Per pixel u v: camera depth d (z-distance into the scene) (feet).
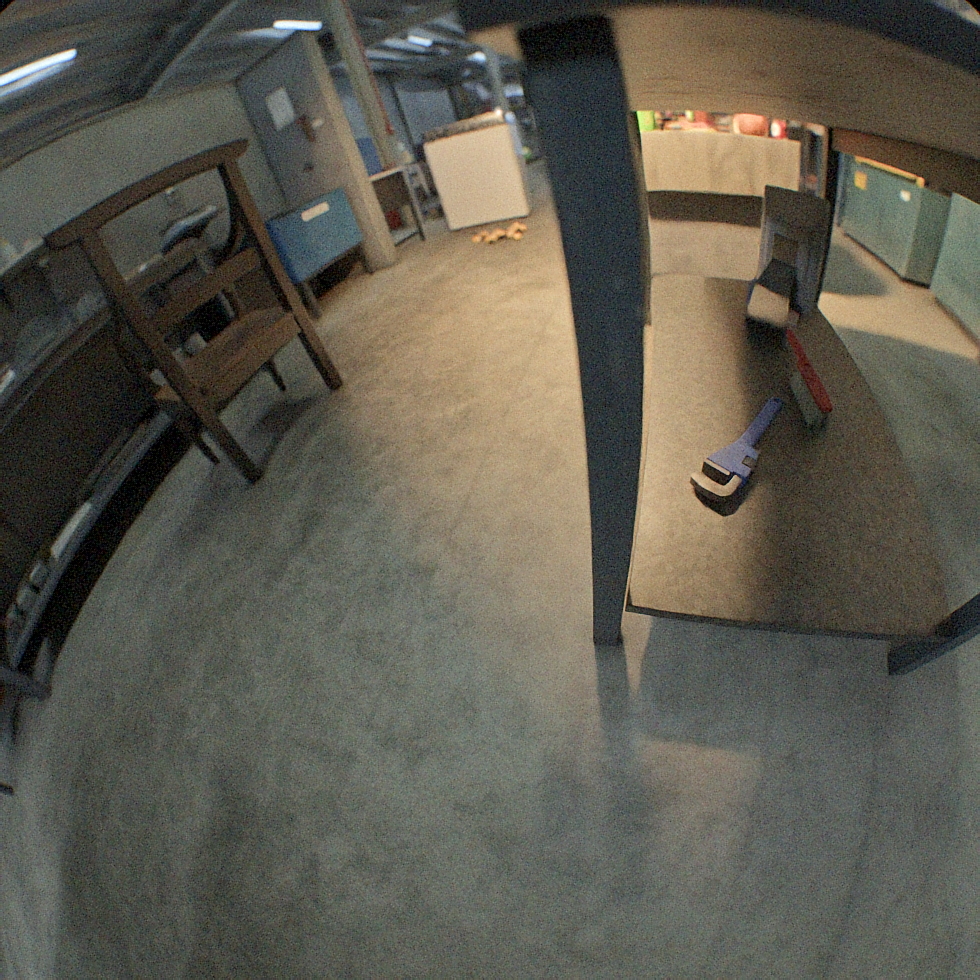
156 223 4.830
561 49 0.305
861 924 0.575
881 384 2.794
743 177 3.088
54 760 2.095
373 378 4.896
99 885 1.195
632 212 0.492
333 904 1.385
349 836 1.689
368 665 2.430
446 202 9.302
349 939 1.221
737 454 1.878
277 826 1.750
